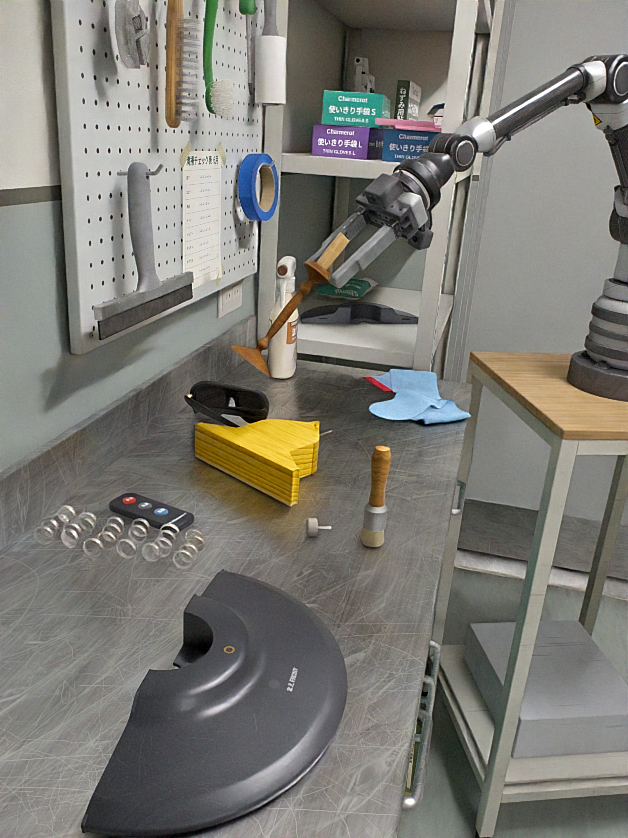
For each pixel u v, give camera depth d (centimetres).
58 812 47.6
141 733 51.1
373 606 71.0
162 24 90.7
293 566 76.6
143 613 67.6
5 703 56.1
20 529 78.2
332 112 139.7
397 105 167.6
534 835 144.8
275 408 120.3
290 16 146.4
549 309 211.3
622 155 110.3
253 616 64.4
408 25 179.1
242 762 50.1
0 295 72.8
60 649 62.3
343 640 65.9
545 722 140.9
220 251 120.2
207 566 75.5
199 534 81.4
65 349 85.6
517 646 125.2
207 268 116.3
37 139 74.7
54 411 85.3
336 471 99.1
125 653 62.3
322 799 49.9
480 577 230.5
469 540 242.7
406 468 101.6
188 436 107.0
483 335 218.6
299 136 165.2
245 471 93.0
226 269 125.2
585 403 122.4
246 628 60.8
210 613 61.9
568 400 123.3
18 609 66.9
